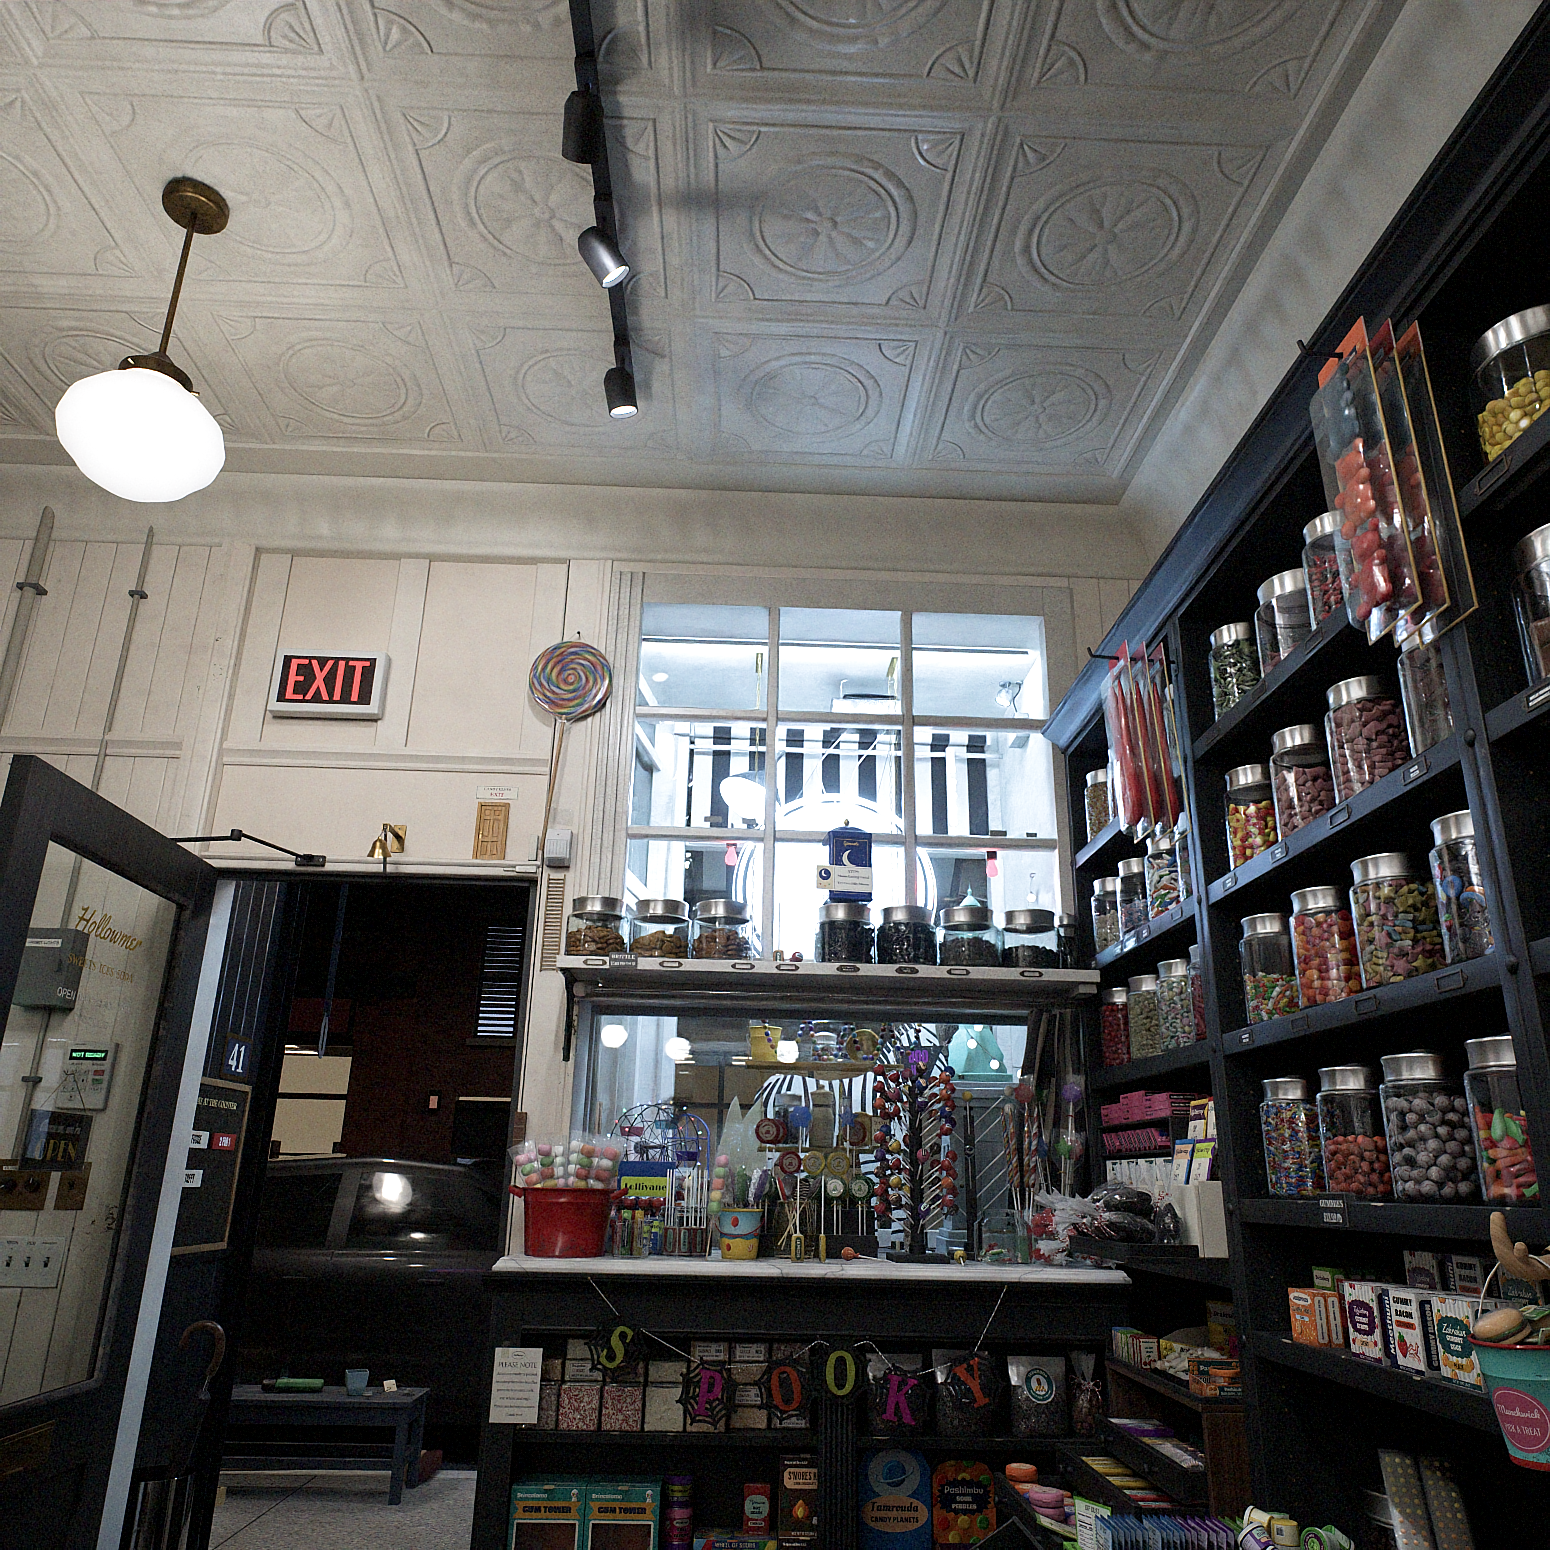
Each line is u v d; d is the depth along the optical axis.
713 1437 2.657
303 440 3.355
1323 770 2.056
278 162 2.433
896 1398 2.660
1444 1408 1.543
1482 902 1.553
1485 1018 1.855
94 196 2.531
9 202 2.548
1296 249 2.538
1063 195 2.472
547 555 3.606
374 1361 5.818
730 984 3.211
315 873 3.315
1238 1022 2.294
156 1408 3.359
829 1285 2.721
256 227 2.602
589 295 2.782
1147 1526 1.877
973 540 3.634
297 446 3.371
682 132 2.336
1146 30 2.117
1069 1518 2.328
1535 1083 1.386
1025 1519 2.297
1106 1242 2.342
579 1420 2.666
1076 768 3.409
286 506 3.566
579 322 2.869
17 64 2.224
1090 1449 2.591
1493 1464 1.915
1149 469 3.350
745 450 3.356
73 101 2.304
